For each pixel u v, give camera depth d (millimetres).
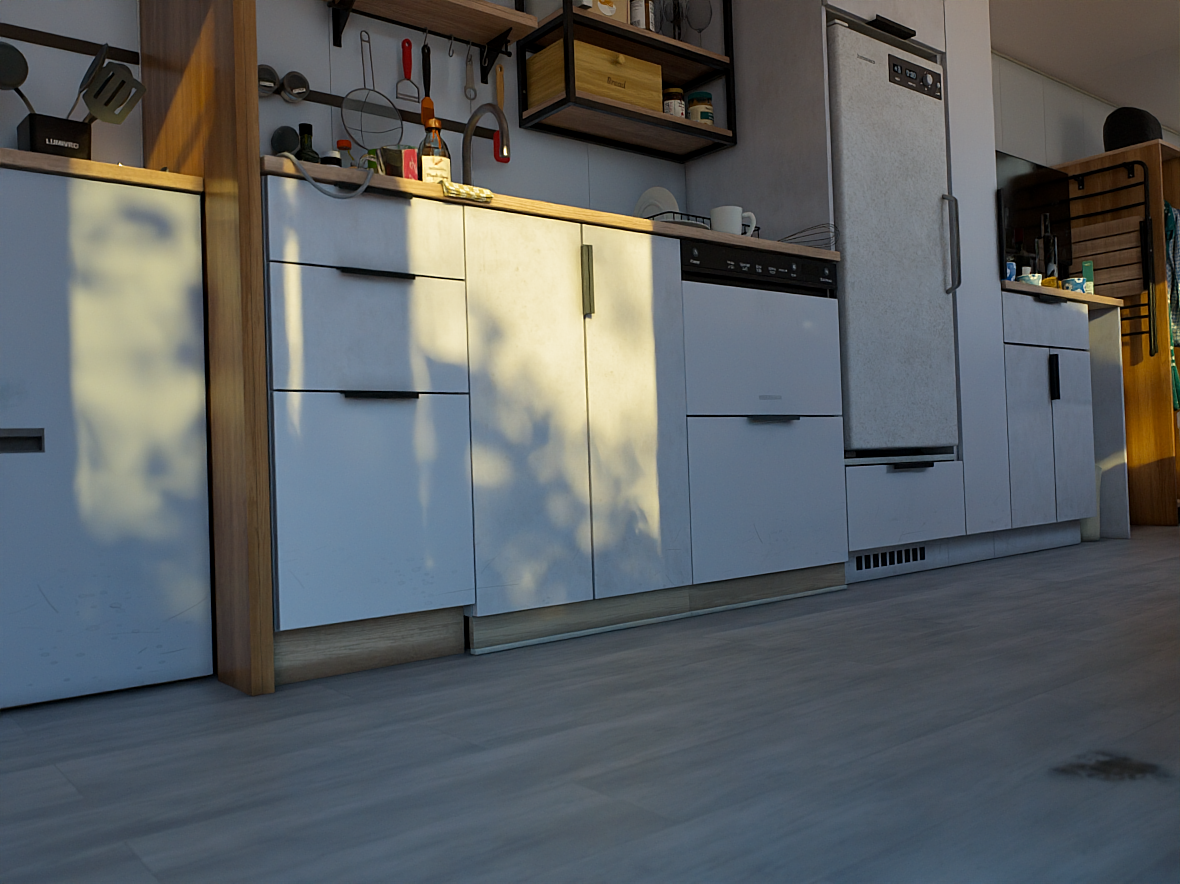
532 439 2042
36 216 1652
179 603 1772
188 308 1801
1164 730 1289
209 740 1398
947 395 3015
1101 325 3852
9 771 1283
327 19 2415
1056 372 3427
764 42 2903
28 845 1023
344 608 1769
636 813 1054
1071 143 4869
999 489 3201
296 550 1717
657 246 2286
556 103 2624
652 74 2824
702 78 3059
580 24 2625
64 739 1430
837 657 1812
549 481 2065
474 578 1949
